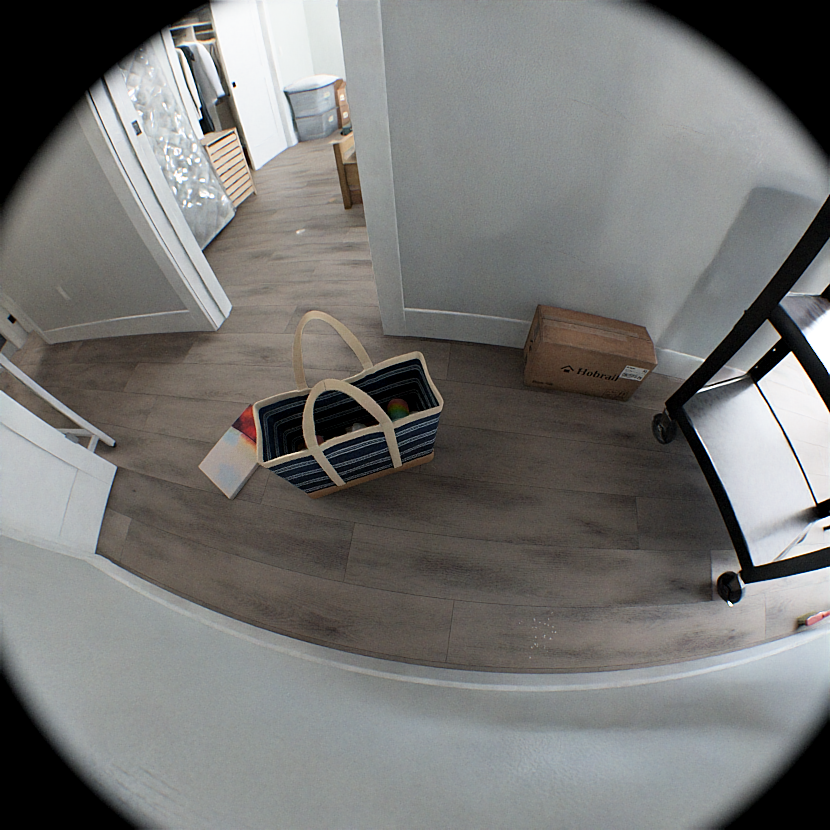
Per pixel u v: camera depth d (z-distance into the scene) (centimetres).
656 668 69.7
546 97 46.5
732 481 77.9
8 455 50.3
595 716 43.4
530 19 30.5
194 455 104.7
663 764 22.4
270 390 116.5
